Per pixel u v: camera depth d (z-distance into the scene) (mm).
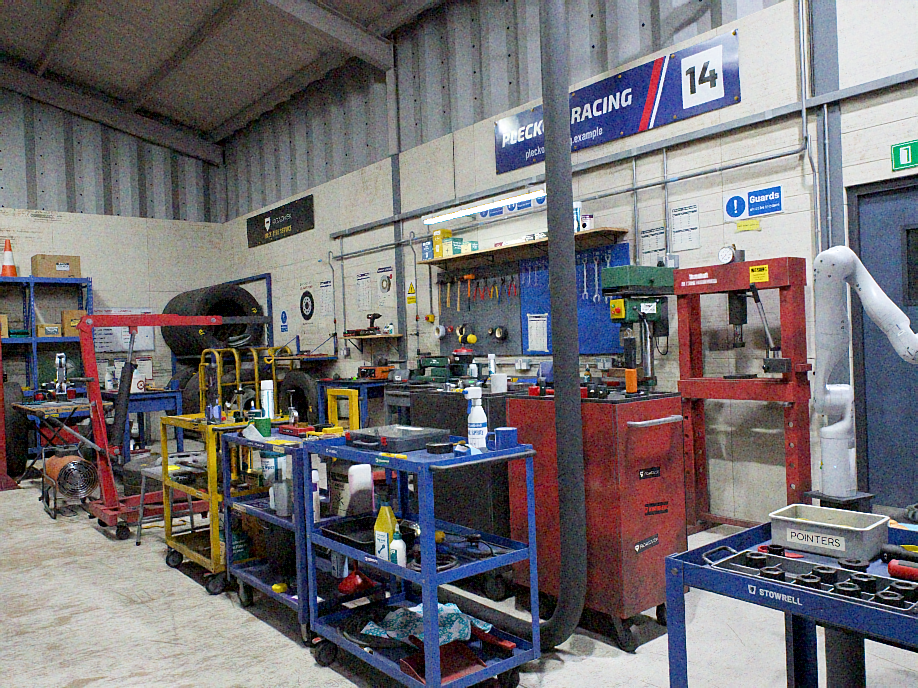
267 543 3567
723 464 4813
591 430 2961
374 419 8117
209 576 4124
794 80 4363
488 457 2483
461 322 6835
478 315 6642
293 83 8944
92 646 3197
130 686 2798
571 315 2751
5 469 7153
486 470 3474
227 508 3654
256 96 9694
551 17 2741
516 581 3338
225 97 9864
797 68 4347
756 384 4221
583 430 2994
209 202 11317
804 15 4304
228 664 2959
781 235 4455
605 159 5418
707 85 4789
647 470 2970
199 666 2951
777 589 1088
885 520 1329
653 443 2999
